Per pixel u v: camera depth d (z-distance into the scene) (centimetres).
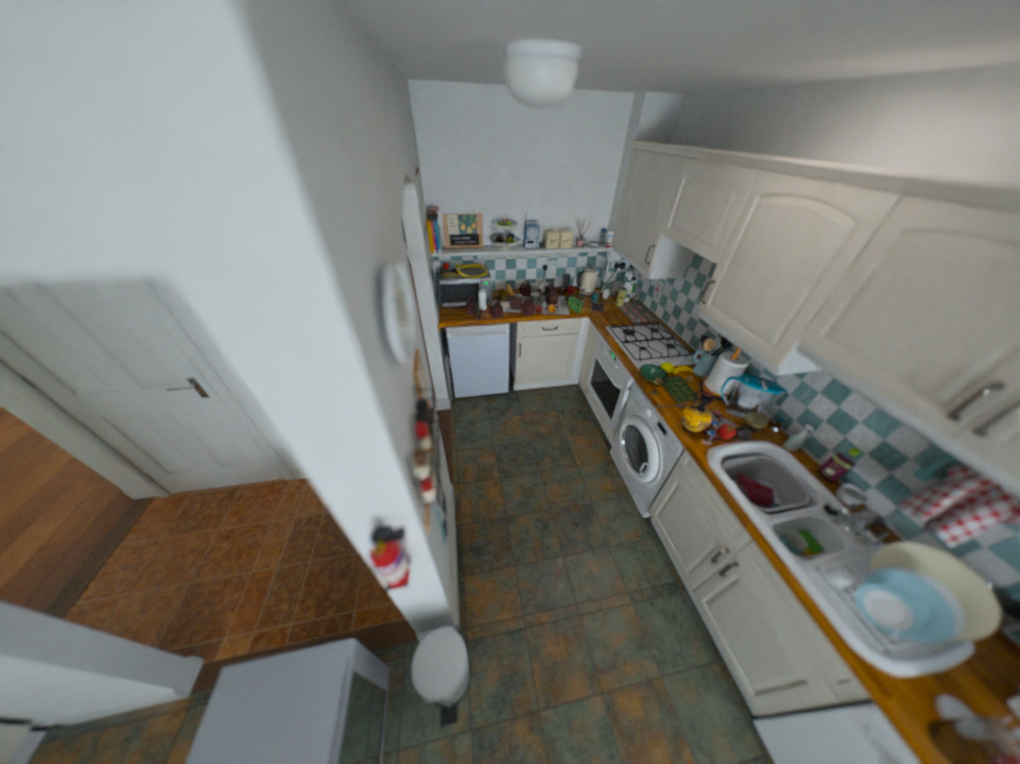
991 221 86.2
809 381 163.8
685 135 231.3
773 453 166.7
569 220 286.4
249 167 36.9
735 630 152.5
